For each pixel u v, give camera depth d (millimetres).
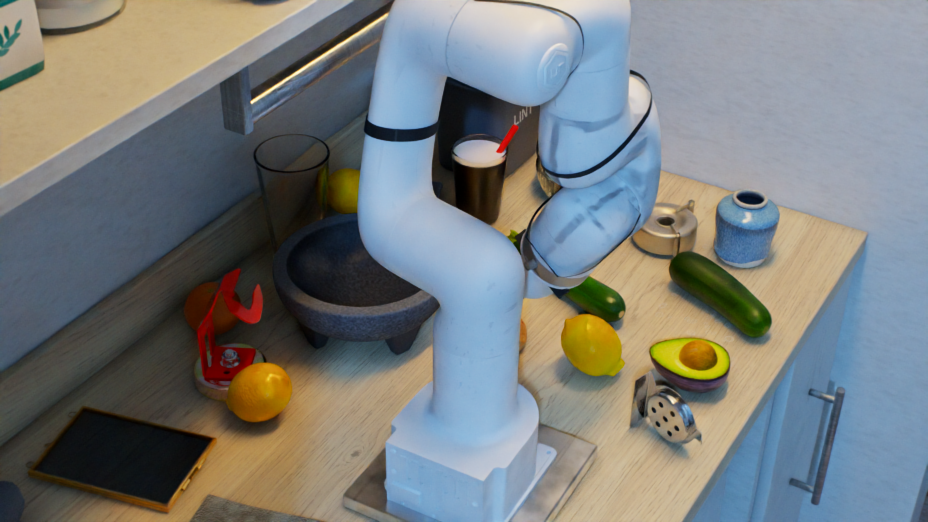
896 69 1598
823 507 1996
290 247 1529
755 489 1708
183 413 1424
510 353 1219
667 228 1670
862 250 1726
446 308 1186
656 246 1660
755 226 1609
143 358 1498
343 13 1711
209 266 1598
